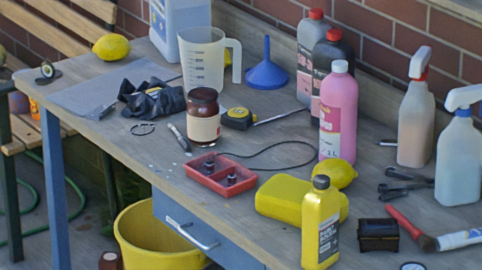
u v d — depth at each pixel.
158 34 3.716
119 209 4.554
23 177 4.874
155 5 3.693
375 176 3.101
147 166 3.157
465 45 3.058
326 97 3.057
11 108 4.359
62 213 3.800
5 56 4.634
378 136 3.274
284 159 3.178
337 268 2.766
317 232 2.705
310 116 3.328
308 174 3.113
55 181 3.743
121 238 3.708
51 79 3.583
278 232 2.892
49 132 3.668
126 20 4.299
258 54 3.691
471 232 2.823
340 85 3.041
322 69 3.237
